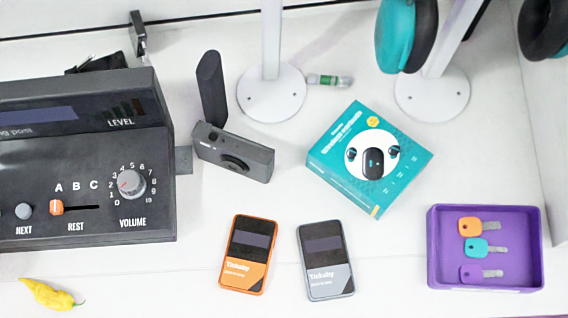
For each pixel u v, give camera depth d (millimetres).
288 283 641
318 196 659
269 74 673
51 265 682
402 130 663
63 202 641
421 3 484
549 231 618
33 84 580
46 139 661
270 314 637
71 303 652
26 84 581
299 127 680
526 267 609
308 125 679
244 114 693
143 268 667
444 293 618
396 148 618
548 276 608
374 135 624
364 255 637
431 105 654
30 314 672
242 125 690
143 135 646
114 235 631
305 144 674
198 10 694
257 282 631
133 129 649
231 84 703
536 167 634
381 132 624
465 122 656
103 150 648
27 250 681
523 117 648
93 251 679
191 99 706
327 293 619
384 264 633
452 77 659
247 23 719
